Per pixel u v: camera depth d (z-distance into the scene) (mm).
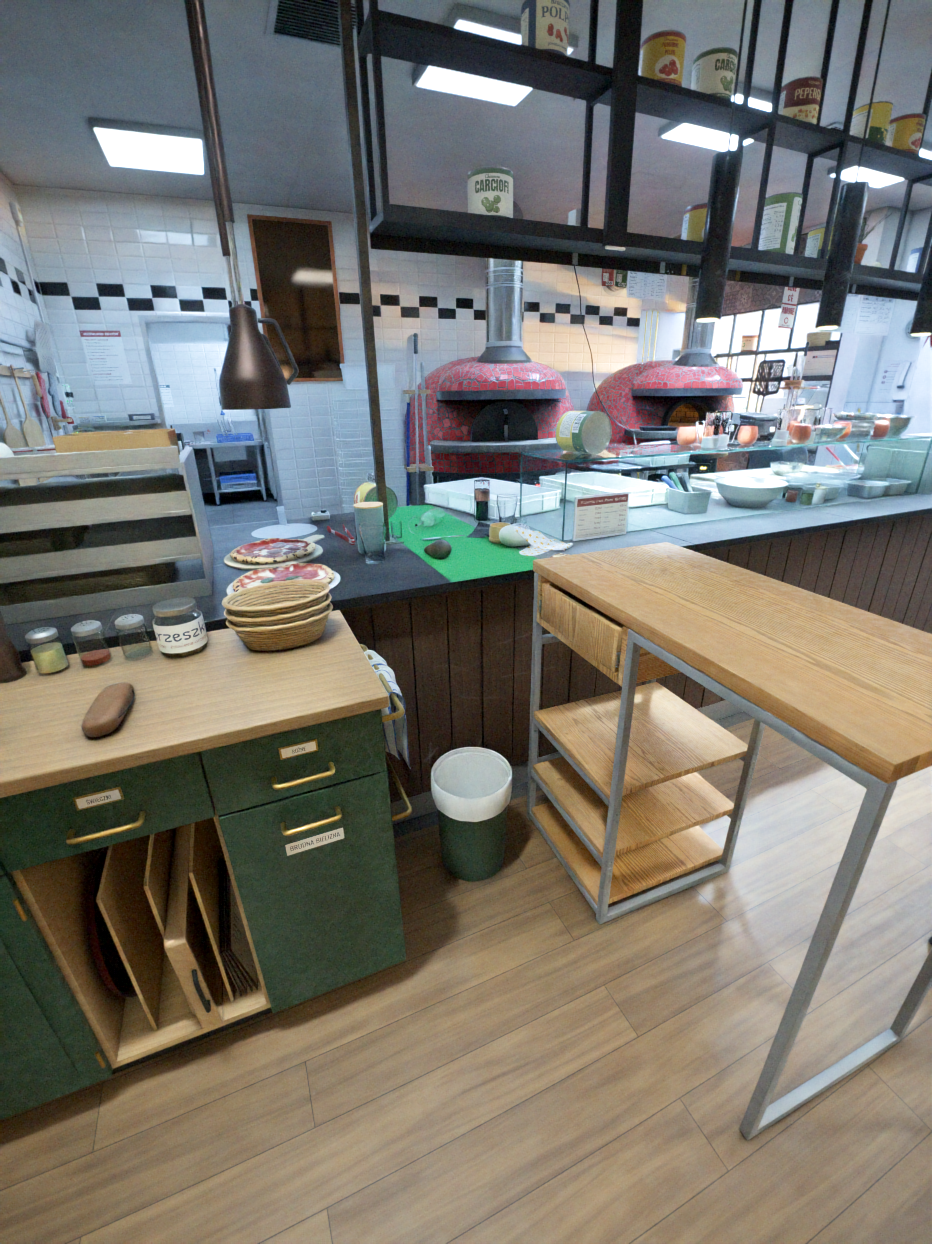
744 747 1557
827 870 1712
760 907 1596
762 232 2286
